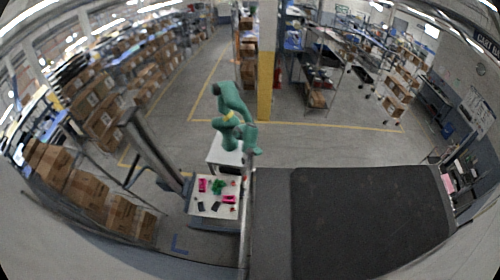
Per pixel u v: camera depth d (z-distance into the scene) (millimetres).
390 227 406
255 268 387
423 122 2767
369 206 473
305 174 577
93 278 163
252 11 11016
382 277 354
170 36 3401
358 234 415
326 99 3124
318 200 509
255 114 2806
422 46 3470
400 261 312
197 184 1318
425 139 2385
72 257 183
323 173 576
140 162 2172
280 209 508
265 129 2572
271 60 1862
